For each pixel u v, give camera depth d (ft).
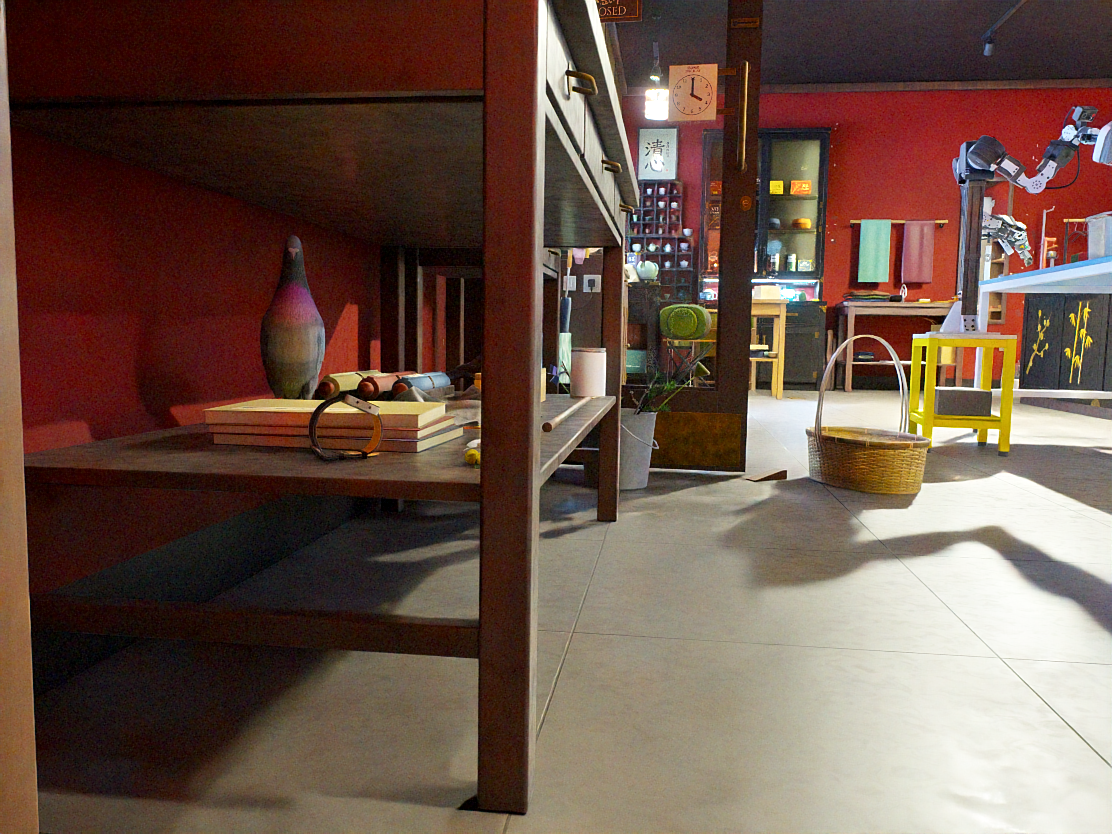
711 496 8.049
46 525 3.447
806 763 2.992
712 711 3.397
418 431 3.358
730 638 4.231
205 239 4.550
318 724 3.225
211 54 2.561
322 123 2.906
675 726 3.260
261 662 3.820
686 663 3.895
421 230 5.848
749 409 18.225
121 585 3.933
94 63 2.610
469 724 3.247
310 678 3.653
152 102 2.741
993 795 2.801
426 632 2.654
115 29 2.592
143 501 4.079
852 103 26.098
